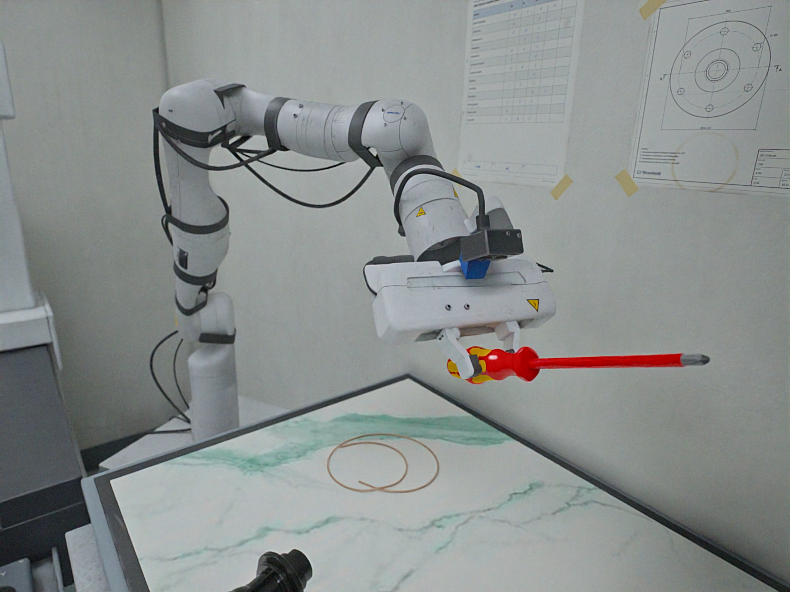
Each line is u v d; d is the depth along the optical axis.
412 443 0.774
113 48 1.892
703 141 0.547
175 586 0.513
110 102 1.929
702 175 0.553
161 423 2.374
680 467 0.625
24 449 0.973
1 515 0.837
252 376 1.794
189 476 0.683
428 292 0.472
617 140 0.623
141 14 1.921
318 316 1.323
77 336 2.057
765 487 0.552
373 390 0.941
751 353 0.543
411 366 1.035
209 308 0.946
